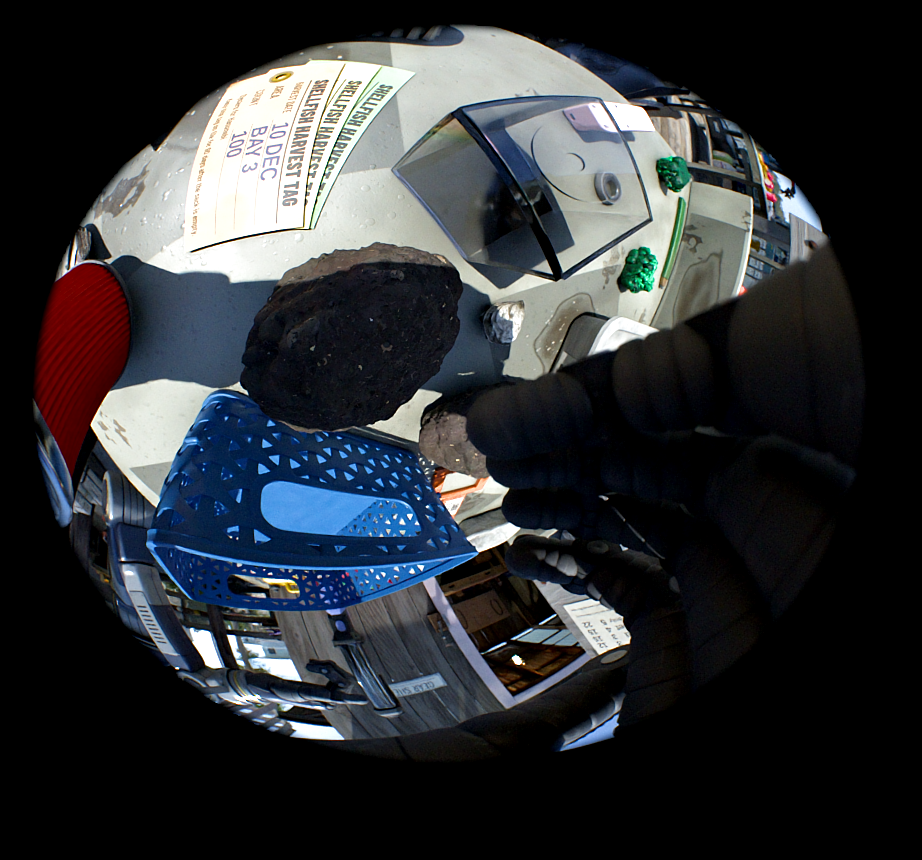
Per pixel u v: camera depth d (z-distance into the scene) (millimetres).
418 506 160
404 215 104
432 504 174
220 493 69
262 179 57
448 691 573
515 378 221
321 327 66
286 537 77
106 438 67
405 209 102
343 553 90
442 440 167
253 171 50
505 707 416
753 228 81
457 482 306
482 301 158
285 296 73
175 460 67
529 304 174
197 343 94
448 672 726
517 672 1329
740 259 119
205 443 81
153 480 115
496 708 417
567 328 206
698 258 173
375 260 71
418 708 404
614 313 220
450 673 719
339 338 70
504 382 191
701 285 183
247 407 127
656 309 251
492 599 3111
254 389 72
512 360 205
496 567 3313
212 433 89
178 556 71
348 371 75
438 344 97
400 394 103
